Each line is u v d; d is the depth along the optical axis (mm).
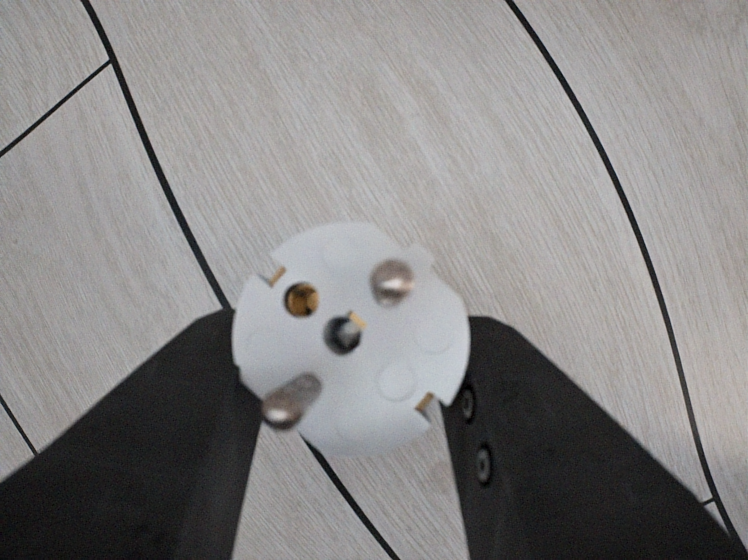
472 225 173
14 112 173
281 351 79
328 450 77
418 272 80
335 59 166
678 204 167
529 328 178
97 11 165
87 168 176
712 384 178
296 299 91
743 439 181
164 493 50
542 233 172
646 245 171
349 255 81
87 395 192
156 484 51
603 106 163
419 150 170
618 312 175
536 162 168
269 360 79
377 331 79
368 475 190
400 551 196
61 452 53
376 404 78
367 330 79
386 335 79
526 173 169
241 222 177
